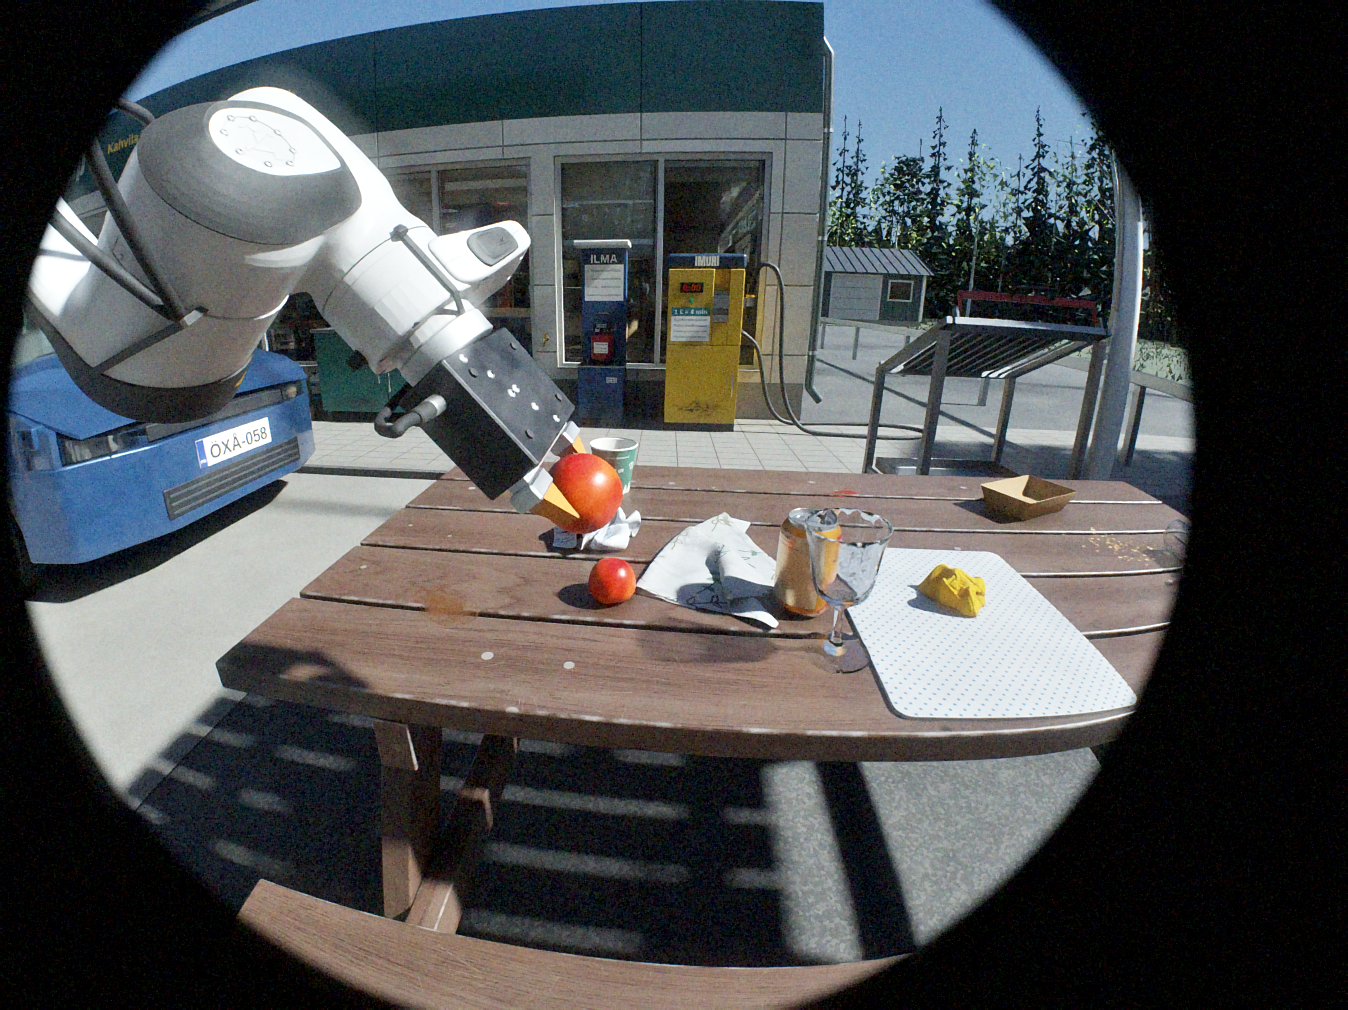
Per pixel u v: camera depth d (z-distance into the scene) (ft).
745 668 1.633
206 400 0.883
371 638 1.771
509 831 3.348
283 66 14.144
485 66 13.604
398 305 0.928
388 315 0.931
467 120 14.089
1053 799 3.179
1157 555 2.162
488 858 3.145
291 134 0.749
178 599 5.929
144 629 5.277
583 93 13.536
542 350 15.710
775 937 2.603
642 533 2.597
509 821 3.424
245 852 2.975
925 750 1.337
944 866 2.887
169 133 0.593
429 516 2.803
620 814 3.491
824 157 13.539
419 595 2.047
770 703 1.479
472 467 0.991
